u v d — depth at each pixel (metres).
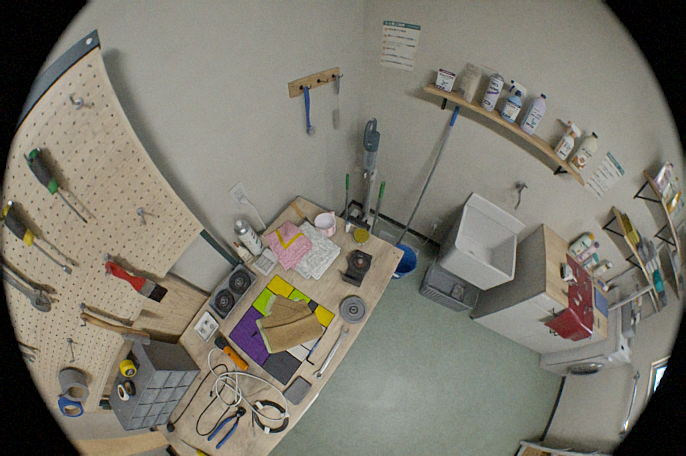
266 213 0.952
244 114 0.555
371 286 0.755
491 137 0.838
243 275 0.741
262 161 0.758
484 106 0.668
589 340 0.540
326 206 1.558
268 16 0.350
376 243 0.859
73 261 0.127
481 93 0.695
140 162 0.249
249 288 0.714
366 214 1.924
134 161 0.234
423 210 1.592
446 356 1.269
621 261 0.441
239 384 0.520
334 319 0.684
